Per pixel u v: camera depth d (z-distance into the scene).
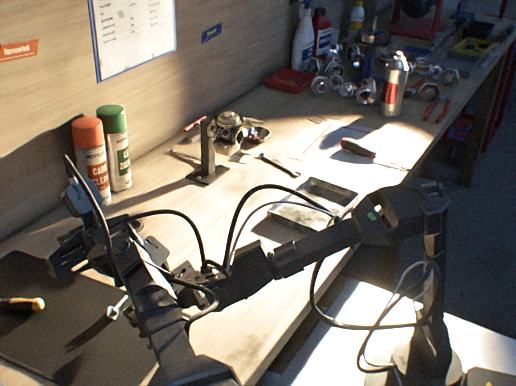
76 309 1.088
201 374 0.655
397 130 1.782
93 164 1.314
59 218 1.335
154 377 0.651
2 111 1.160
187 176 1.499
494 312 2.444
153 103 1.569
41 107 1.242
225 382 0.647
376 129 1.783
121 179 1.420
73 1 1.231
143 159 1.578
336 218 0.906
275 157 1.612
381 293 1.348
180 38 1.586
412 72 2.189
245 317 1.088
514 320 2.408
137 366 0.980
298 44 2.125
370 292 1.349
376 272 2.085
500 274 2.655
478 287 2.575
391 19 2.811
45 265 1.191
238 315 1.092
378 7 2.888
